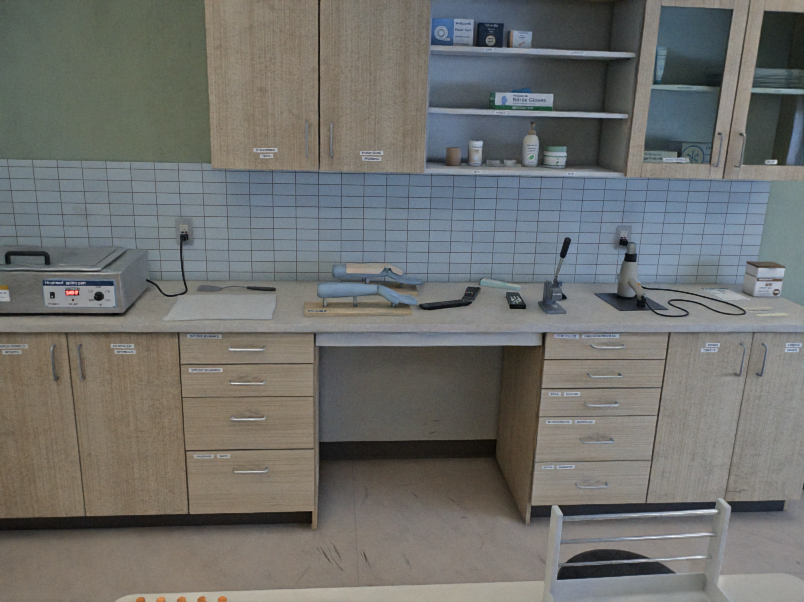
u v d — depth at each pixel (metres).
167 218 3.164
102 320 2.661
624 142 2.956
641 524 3.102
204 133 3.085
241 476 2.871
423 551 2.873
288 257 3.261
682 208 3.360
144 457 2.811
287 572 2.723
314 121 2.791
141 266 2.964
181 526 2.988
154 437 2.791
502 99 2.950
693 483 3.068
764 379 2.956
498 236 3.320
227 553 2.823
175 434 2.795
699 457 3.034
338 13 2.690
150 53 2.977
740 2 2.807
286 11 2.672
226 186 3.148
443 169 2.908
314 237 3.246
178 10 2.941
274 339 2.722
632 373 2.896
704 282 3.475
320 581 2.679
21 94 2.978
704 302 3.148
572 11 3.068
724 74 2.880
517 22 3.061
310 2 2.670
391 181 3.205
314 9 2.678
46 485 2.808
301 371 2.768
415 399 3.511
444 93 3.117
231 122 2.765
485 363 3.491
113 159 3.082
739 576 1.509
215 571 2.716
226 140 2.782
